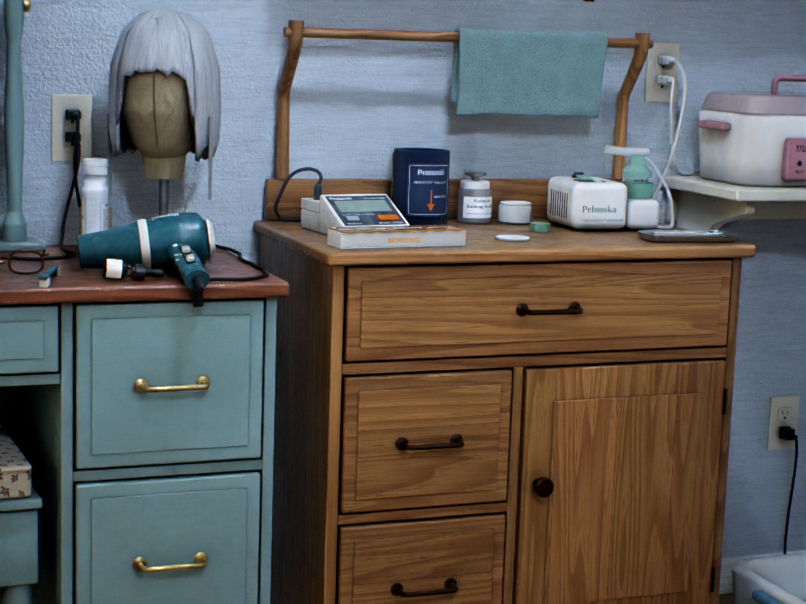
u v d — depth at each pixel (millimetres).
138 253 2544
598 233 2939
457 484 2729
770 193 3021
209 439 2528
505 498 2770
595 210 2946
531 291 2719
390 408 2662
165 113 2645
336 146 3010
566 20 3133
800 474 3507
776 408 3450
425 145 3072
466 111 2976
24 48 2781
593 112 3070
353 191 3000
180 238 2547
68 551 2487
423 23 3031
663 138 3252
